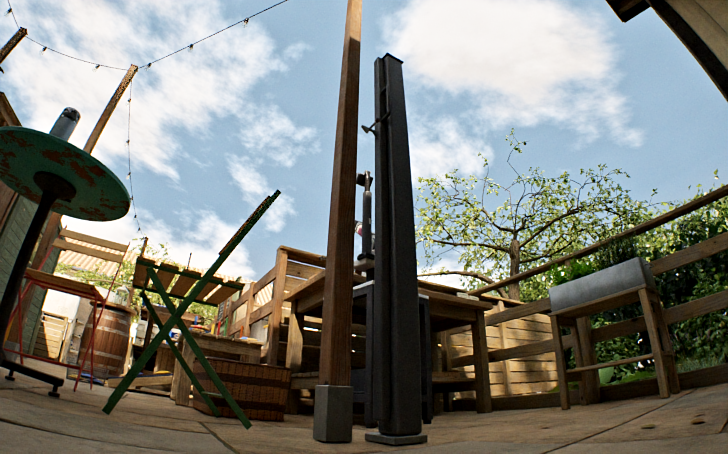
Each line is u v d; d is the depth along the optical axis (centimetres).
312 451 66.2
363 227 185.4
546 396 206.0
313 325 256.2
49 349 599.2
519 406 220.8
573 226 551.8
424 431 113.1
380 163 119.6
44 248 194.8
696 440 36.9
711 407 63.2
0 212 295.5
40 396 74.5
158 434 62.1
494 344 351.9
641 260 151.8
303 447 71.1
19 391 71.3
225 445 64.9
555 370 405.3
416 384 88.0
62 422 49.0
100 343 340.9
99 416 68.5
